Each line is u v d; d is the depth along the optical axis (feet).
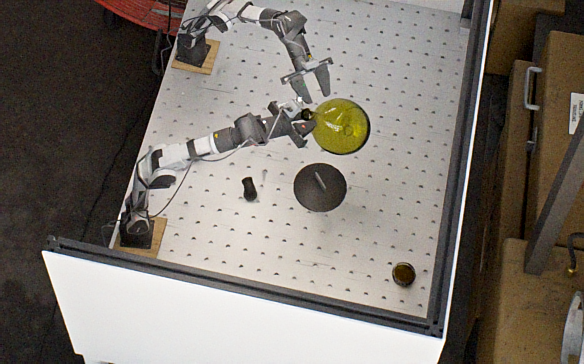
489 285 11.531
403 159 11.908
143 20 16.031
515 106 12.668
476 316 12.714
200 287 8.909
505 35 13.971
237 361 9.985
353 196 11.677
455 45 12.690
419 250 11.345
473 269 13.658
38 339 13.942
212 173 11.834
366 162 11.892
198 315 9.358
